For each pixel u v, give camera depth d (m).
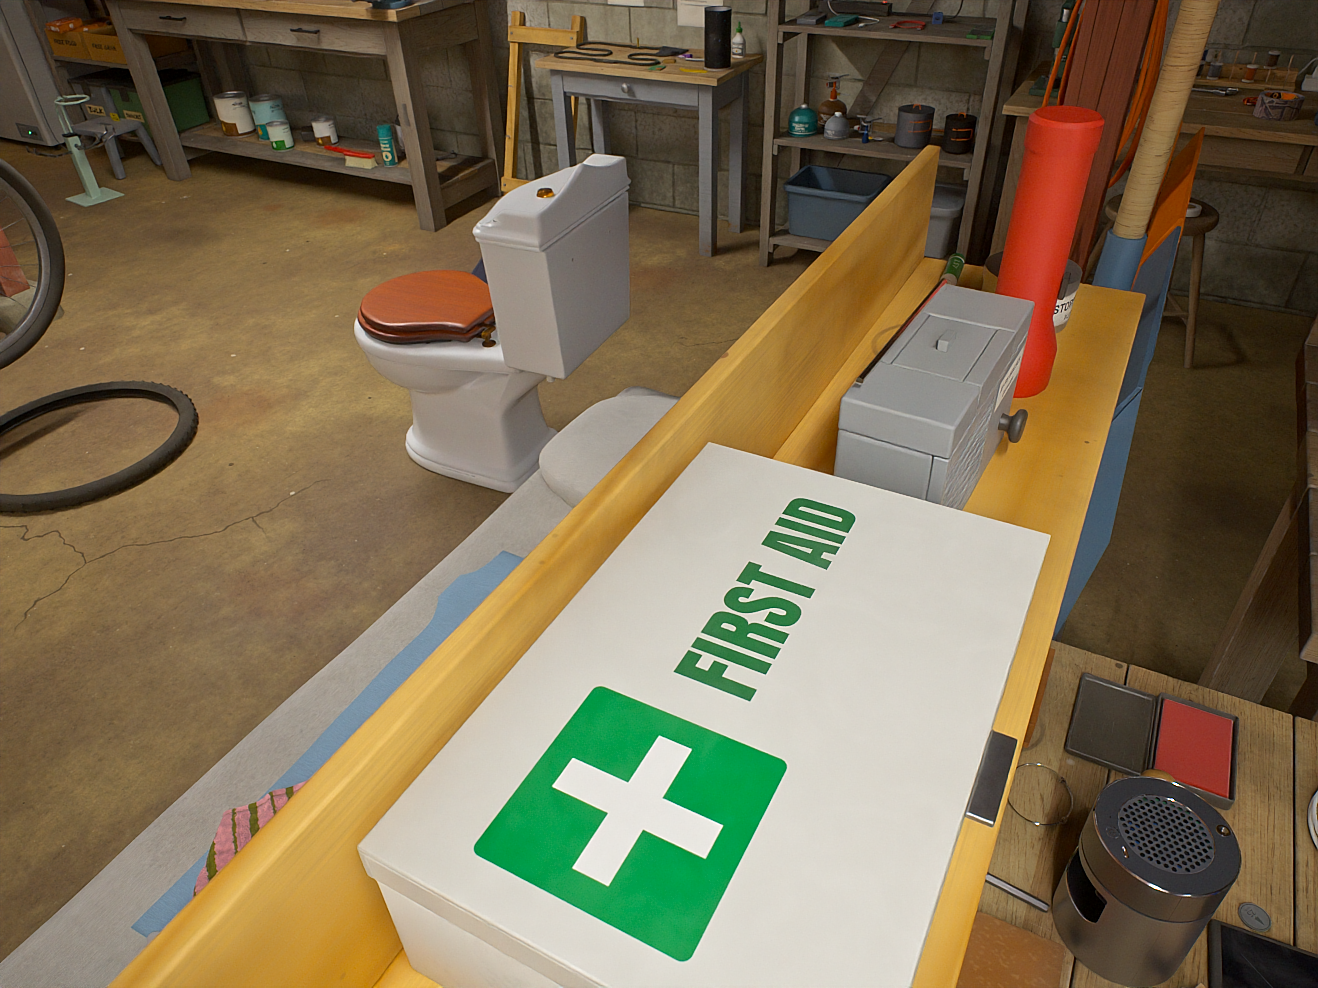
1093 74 1.365
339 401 2.948
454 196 4.146
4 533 2.452
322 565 2.312
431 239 4.025
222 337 3.331
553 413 2.854
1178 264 3.317
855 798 0.305
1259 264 3.195
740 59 3.545
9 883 1.645
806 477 0.448
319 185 4.644
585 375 3.036
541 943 0.269
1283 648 1.561
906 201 0.736
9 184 2.567
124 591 2.255
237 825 1.158
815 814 0.300
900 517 0.421
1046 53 3.153
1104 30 1.329
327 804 0.287
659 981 0.259
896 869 0.284
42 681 2.028
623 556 0.405
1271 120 2.525
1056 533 0.532
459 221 4.188
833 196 3.437
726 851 0.291
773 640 0.362
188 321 3.443
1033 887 0.790
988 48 2.891
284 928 0.285
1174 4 2.912
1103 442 0.604
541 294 2.019
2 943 1.557
